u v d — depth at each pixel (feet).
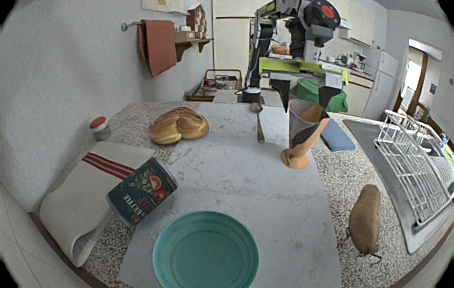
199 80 5.211
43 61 0.519
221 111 1.589
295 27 0.752
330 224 0.635
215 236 0.575
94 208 0.672
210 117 1.495
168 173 0.699
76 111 1.073
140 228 0.647
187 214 0.511
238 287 0.346
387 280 0.252
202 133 1.218
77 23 0.720
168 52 2.290
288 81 0.838
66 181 0.802
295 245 0.582
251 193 0.835
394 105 6.024
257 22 1.342
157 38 1.915
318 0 0.496
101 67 1.297
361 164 0.959
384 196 0.691
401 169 0.856
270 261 0.537
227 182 0.899
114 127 1.441
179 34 2.675
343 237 0.567
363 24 4.484
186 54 3.761
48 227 0.423
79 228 0.497
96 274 0.389
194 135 1.180
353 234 0.449
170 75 3.105
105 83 1.427
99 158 1.020
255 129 1.325
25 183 0.448
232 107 1.659
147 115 1.605
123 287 0.386
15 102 0.322
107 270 0.430
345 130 1.341
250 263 0.409
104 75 1.379
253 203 0.785
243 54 6.489
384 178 0.799
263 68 0.876
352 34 5.133
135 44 1.785
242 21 5.495
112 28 1.242
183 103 1.803
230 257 0.529
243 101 2.504
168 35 2.204
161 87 2.818
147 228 0.652
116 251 0.527
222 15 5.399
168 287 0.311
